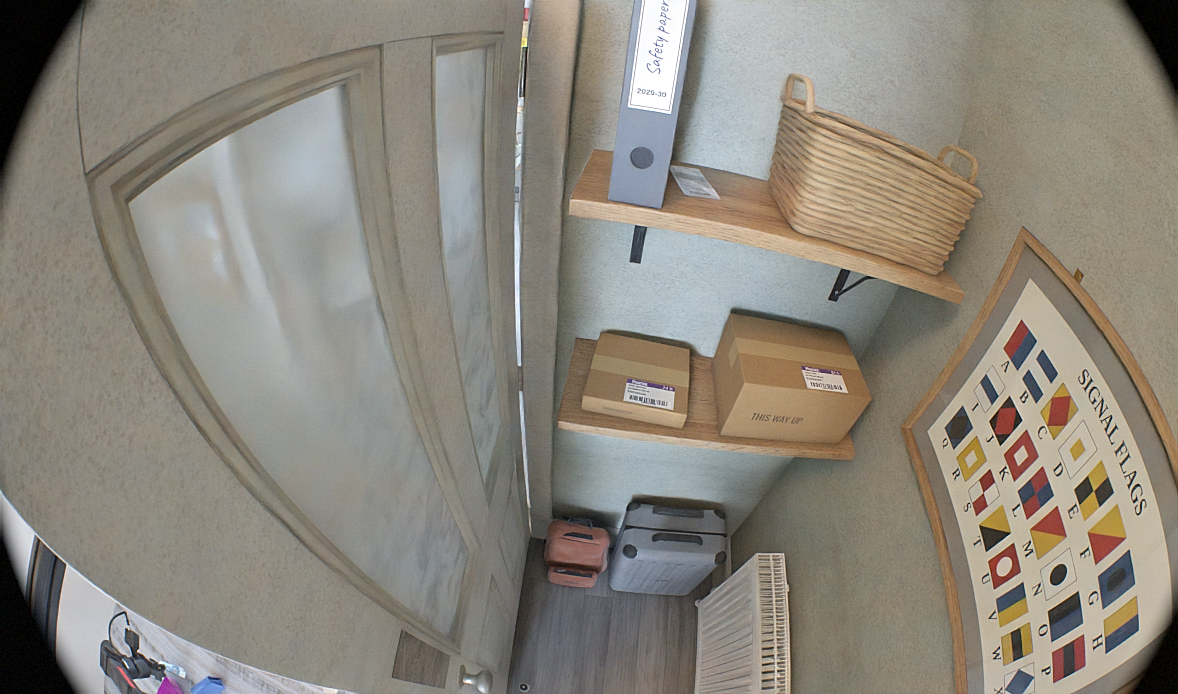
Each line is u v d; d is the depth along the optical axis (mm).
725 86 623
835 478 1011
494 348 900
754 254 844
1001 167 453
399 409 451
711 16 536
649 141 485
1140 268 158
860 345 965
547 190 780
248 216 176
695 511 1453
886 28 467
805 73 576
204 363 155
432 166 400
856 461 926
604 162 673
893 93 553
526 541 1721
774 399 780
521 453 1359
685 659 1463
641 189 531
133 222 87
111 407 76
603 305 975
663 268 894
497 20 452
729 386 845
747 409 804
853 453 852
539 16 554
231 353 179
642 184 526
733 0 508
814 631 867
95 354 66
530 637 1490
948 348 640
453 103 446
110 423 74
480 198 647
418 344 448
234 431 183
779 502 1333
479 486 806
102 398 70
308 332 264
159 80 64
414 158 354
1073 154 259
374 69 238
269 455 220
